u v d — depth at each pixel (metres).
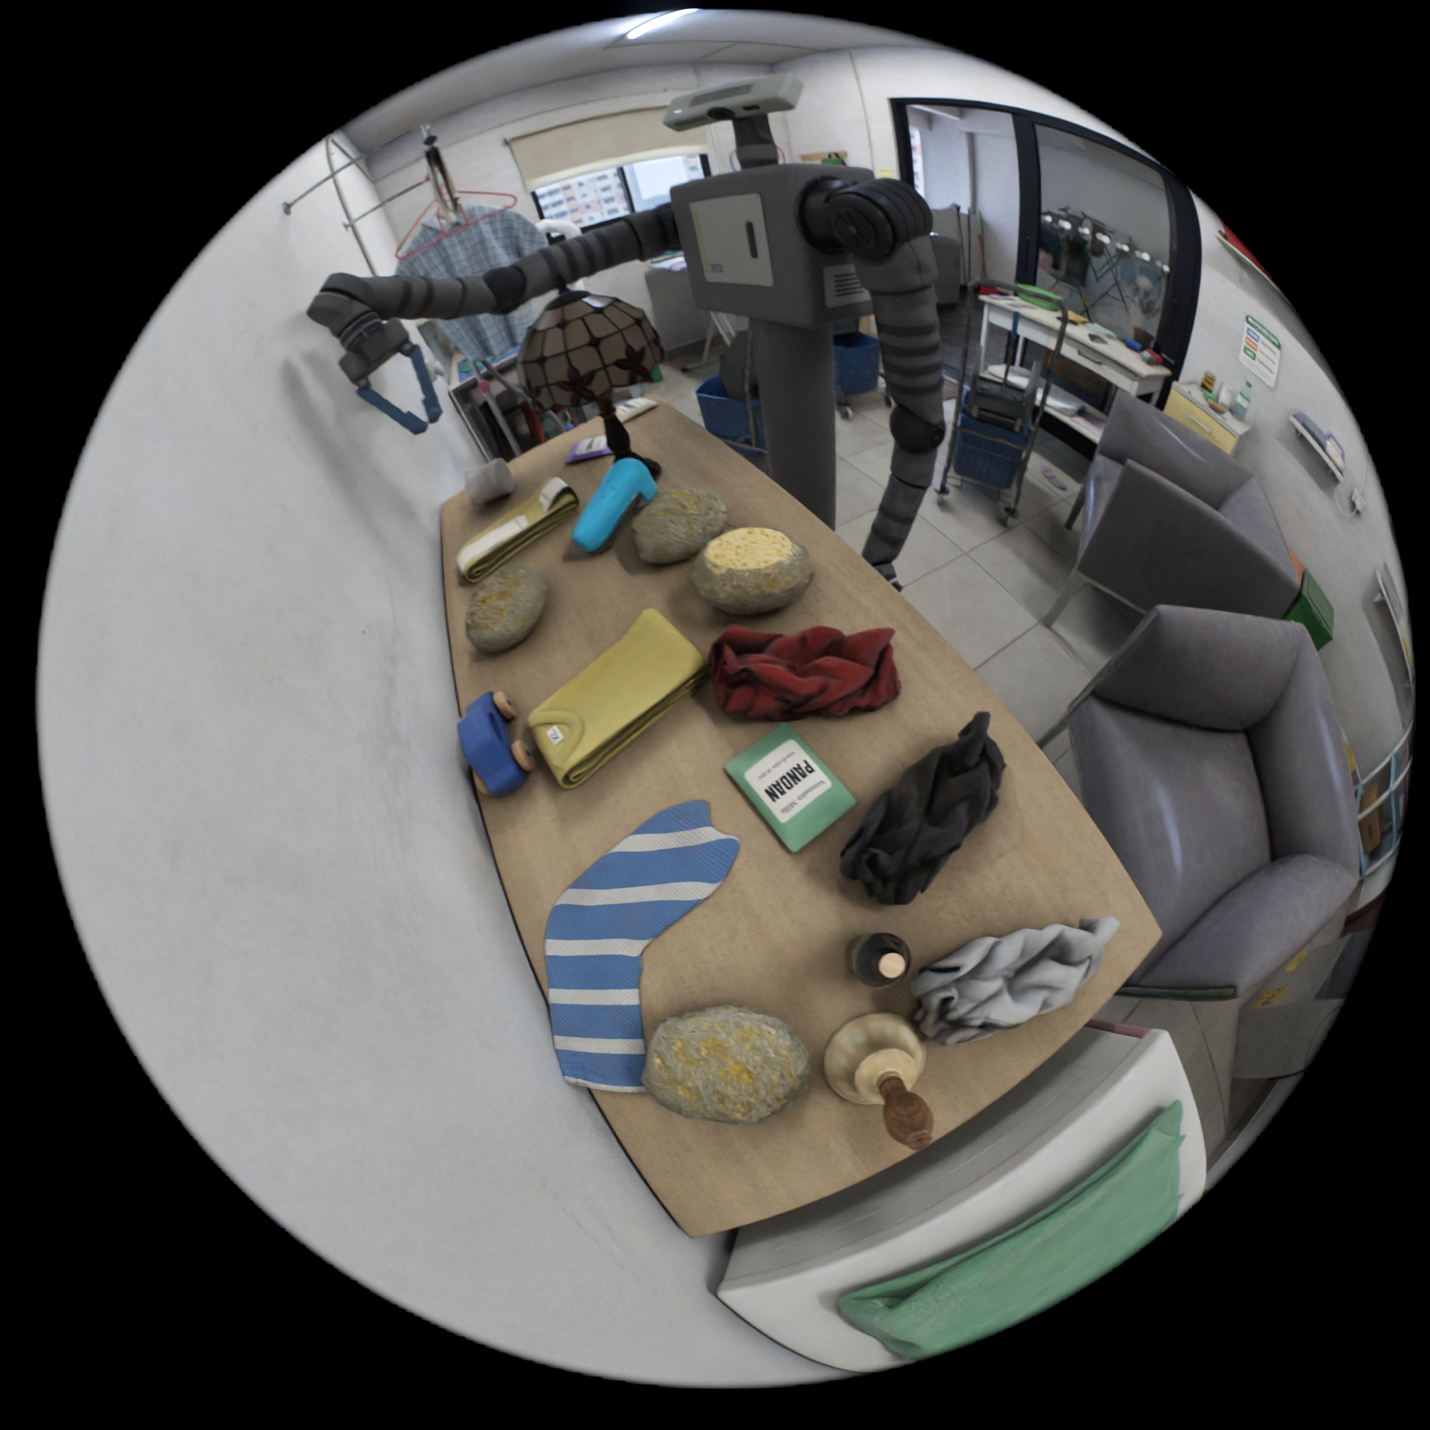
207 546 0.162
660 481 0.644
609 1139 0.265
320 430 0.362
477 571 0.604
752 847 0.374
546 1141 0.208
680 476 0.642
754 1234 0.232
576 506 0.639
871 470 1.890
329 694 0.280
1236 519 0.727
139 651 0.093
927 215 0.295
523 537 0.608
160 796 0.092
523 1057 0.263
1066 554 1.504
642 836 0.389
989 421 1.354
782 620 0.480
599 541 0.557
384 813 0.289
